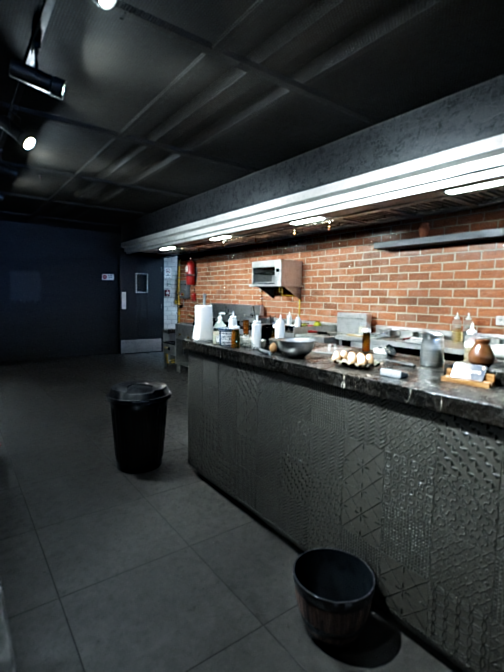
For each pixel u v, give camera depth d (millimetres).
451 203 3350
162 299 8919
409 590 1474
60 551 1979
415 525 1444
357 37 2128
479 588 1274
